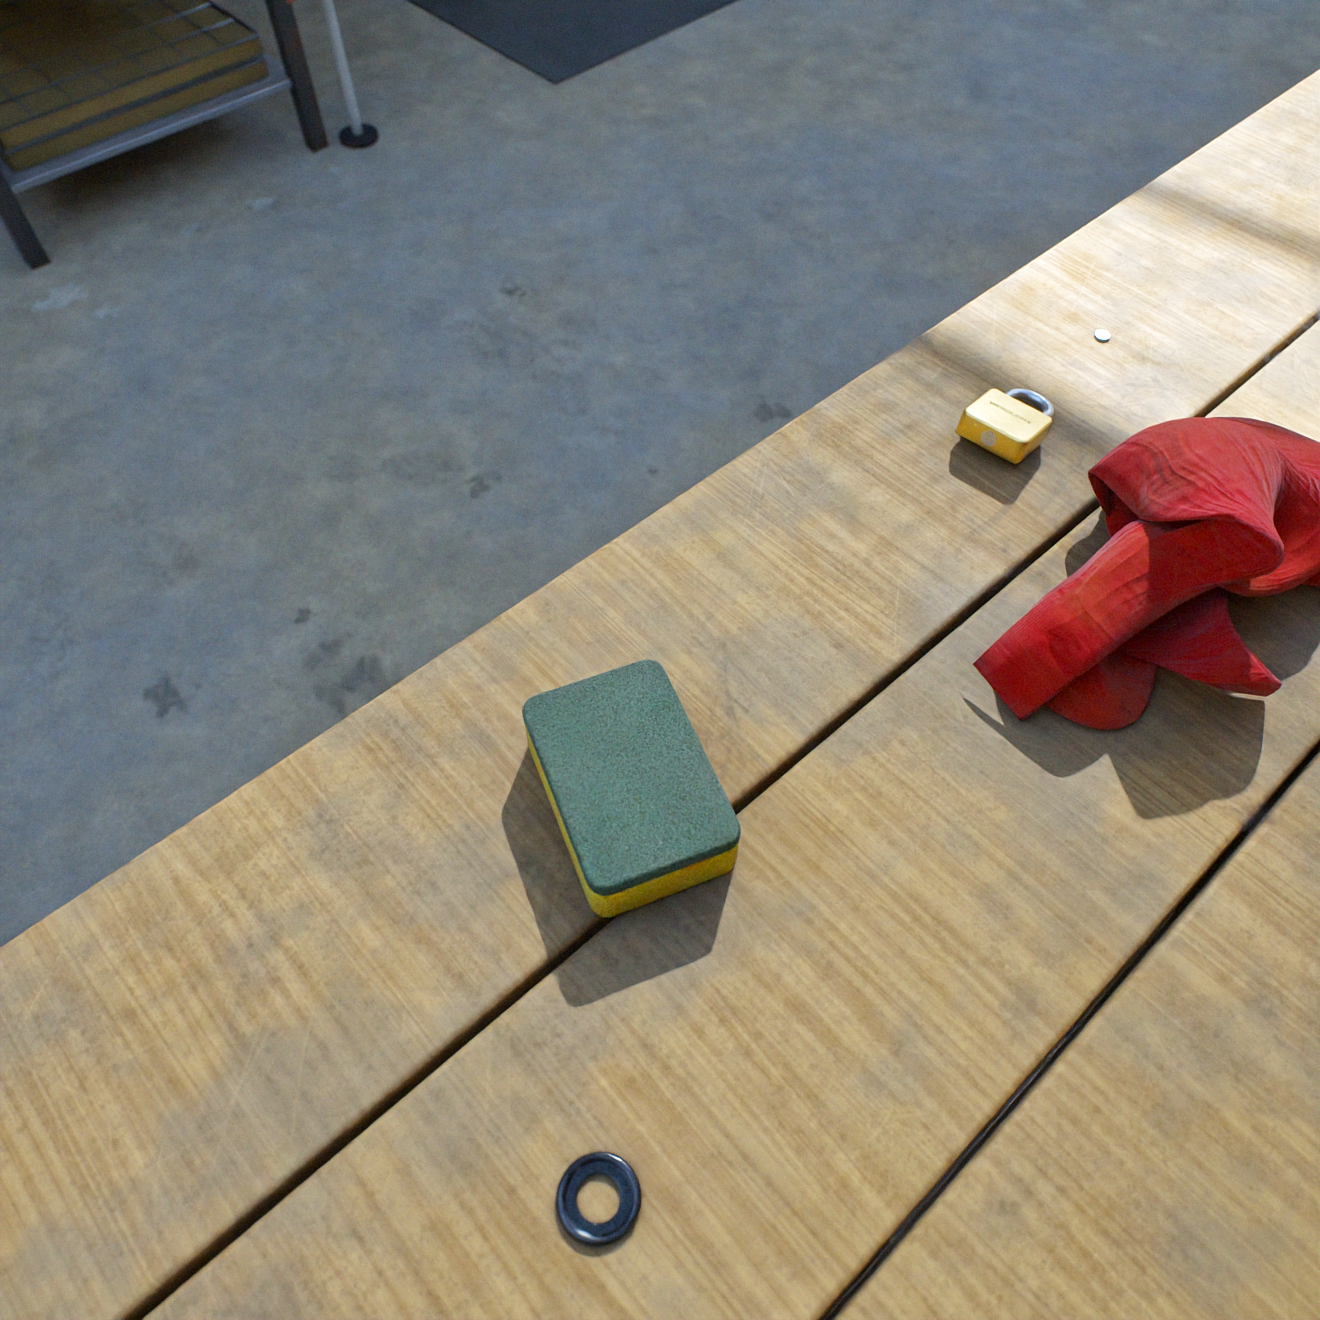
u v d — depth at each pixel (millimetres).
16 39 2169
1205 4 2810
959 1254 357
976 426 562
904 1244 360
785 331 2026
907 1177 371
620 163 2354
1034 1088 390
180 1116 380
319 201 2262
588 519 1747
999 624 509
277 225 2212
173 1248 357
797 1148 376
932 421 590
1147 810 453
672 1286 351
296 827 446
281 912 424
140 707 1532
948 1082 389
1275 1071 392
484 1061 392
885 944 418
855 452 575
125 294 2077
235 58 2185
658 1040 397
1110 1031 400
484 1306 348
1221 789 459
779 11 2770
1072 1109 384
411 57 2619
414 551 1705
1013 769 464
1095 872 436
